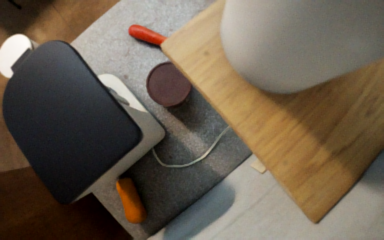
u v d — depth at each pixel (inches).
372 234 5.96
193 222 21.45
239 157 27.51
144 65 28.19
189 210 26.27
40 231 18.64
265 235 11.07
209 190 27.82
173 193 27.56
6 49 48.35
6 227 15.58
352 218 7.24
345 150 8.68
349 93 8.76
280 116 8.81
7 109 15.01
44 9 66.29
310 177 8.69
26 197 20.32
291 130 8.78
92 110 14.80
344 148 8.68
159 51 28.21
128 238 31.49
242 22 5.85
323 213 8.61
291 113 8.80
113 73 28.26
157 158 26.90
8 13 66.77
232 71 8.92
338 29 3.28
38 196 22.14
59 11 66.05
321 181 8.67
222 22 8.24
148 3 28.49
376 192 7.24
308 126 8.76
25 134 14.89
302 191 8.68
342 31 3.26
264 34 5.19
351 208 7.73
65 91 14.90
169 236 22.56
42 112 14.90
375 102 8.70
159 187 27.63
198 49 8.99
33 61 15.07
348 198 8.38
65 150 14.76
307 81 6.46
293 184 8.70
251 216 14.21
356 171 8.63
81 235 23.56
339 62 4.40
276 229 10.82
